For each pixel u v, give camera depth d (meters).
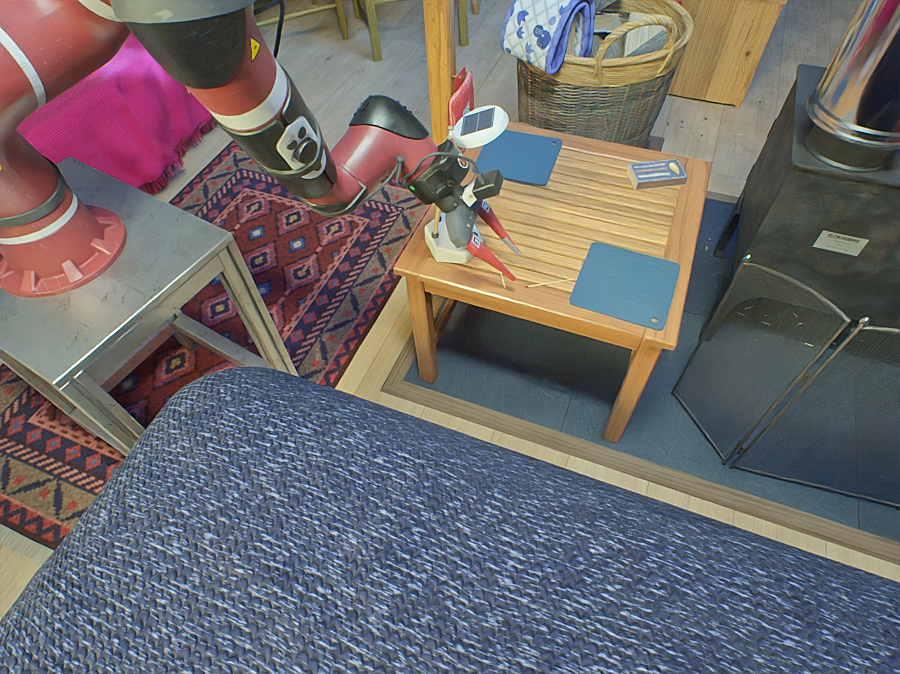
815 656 0.547
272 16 2.781
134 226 0.975
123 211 0.999
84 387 0.836
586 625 0.570
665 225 1.177
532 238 1.159
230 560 0.620
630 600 0.582
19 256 0.858
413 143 0.853
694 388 1.439
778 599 0.581
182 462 0.692
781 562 0.620
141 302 0.870
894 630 0.564
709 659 0.548
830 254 1.187
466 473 0.677
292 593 0.597
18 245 0.842
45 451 1.401
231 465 0.686
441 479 0.669
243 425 0.719
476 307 1.623
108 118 1.724
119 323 0.846
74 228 0.880
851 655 0.547
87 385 0.835
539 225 1.183
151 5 0.430
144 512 0.656
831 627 0.563
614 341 1.076
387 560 0.614
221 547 0.628
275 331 1.176
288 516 0.647
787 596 0.584
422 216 1.863
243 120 0.572
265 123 0.588
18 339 0.835
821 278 1.240
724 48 2.040
